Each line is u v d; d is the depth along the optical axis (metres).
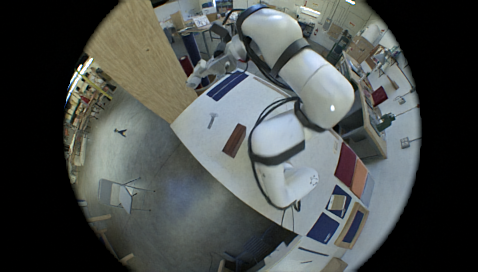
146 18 0.110
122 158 1.164
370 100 0.569
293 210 0.402
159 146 1.297
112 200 0.741
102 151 1.155
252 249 0.707
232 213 0.990
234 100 0.656
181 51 2.586
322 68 0.083
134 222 0.705
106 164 1.043
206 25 1.457
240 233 0.875
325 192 0.422
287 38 0.087
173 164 1.204
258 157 0.153
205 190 1.095
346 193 0.393
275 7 2.877
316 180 0.209
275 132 0.140
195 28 1.493
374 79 0.710
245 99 0.659
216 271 0.545
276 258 0.289
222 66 0.208
